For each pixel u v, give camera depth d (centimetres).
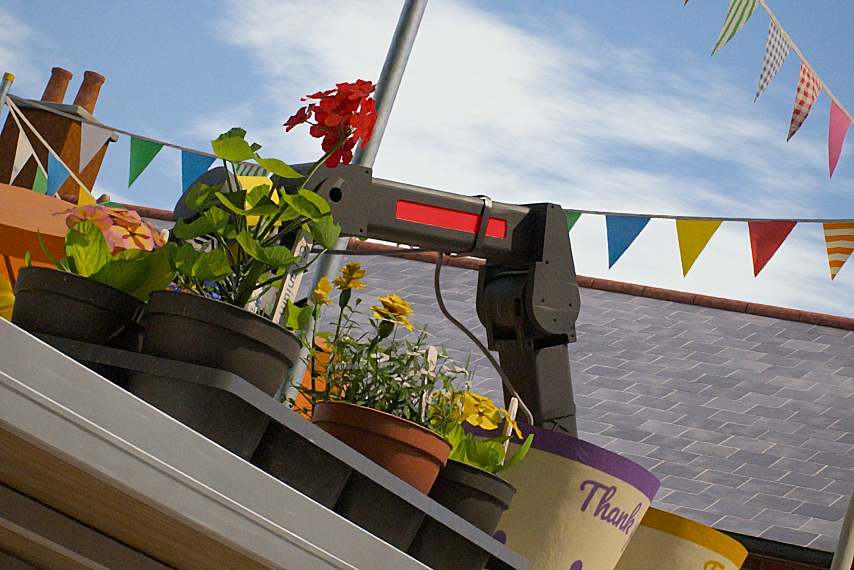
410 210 209.9
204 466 121.4
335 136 139.8
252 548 126.1
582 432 1555.5
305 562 130.7
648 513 185.9
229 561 161.8
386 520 146.5
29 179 2195.1
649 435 1549.9
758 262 869.8
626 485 171.3
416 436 147.4
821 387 1655.6
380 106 508.6
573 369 1694.3
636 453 1514.4
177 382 130.2
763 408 1607.9
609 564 173.1
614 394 1637.1
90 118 2210.0
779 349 1747.8
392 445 147.0
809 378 1676.4
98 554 168.9
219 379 127.2
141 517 153.1
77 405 111.9
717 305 1857.5
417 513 148.3
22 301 137.5
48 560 206.4
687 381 1667.9
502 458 157.6
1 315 185.6
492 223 215.1
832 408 1608.1
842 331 1796.1
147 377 131.1
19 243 767.9
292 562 129.6
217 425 130.2
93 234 136.5
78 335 135.7
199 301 131.0
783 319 1828.6
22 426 108.7
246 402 131.0
